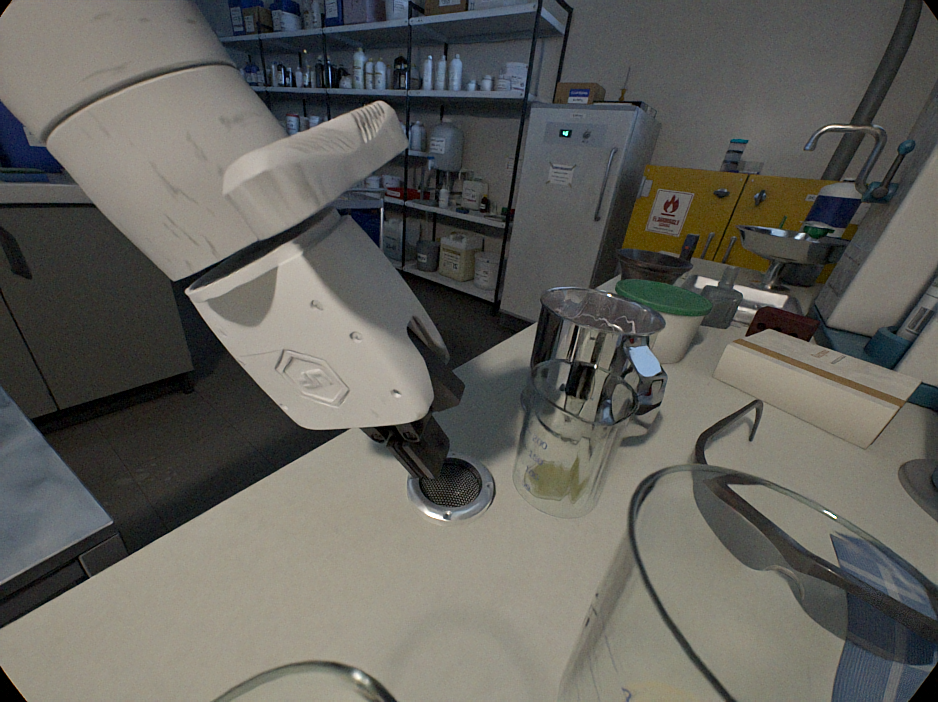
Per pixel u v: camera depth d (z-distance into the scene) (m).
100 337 1.378
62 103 0.110
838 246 0.833
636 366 0.286
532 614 0.208
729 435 0.380
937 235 0.545
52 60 0.105
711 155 2.214
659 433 0.370
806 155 1.988
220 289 0.142
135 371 1.498
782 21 1.904
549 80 2.620
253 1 3.911
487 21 2.495
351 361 0.167
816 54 1.870
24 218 1.147
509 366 0.458
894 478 0.351
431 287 3.453
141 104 0.114
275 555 0.221
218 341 2.161
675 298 0.512
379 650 0.186
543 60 2.606
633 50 2.289
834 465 0.357
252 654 0.180
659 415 0.399
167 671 0.172
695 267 1.150
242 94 0.135
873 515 0.306
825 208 1.001
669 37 2.173
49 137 0.118
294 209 0.103
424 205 3.071
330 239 0.148
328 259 0.146
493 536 0.248
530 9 2.160
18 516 0.328
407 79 2.796
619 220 2.284
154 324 1.492
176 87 0.118
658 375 0.286
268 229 0.105
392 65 3.369
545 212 2.268
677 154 2.309
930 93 1.698
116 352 1.430
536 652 0.192
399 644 0.189
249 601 0.199
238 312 0.164
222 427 1.546
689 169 1.792
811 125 1.947
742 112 2.083
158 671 0.172
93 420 1.510
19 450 0.389
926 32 1.646
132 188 0.121
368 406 0.186
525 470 0.266
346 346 0.161
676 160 2.321
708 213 1.799
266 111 0.144
